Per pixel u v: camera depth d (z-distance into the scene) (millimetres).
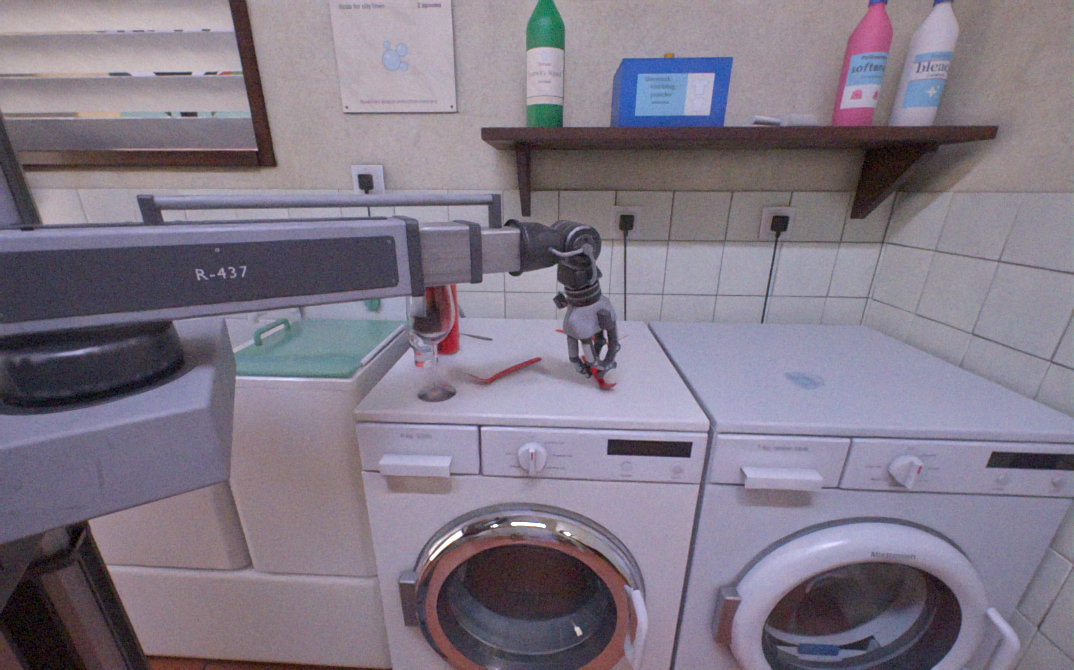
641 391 796
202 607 1047
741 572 809
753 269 1196
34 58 1189
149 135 1238
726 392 793
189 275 428
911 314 1057
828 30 1007
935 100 909
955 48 961
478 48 1057
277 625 1054
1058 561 742
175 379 455
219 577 1012
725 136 871
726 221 1157
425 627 826
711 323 1199
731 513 755
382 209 1195
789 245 1169
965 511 728
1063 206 745
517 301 1263
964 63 939
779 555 755
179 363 487
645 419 702
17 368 379
